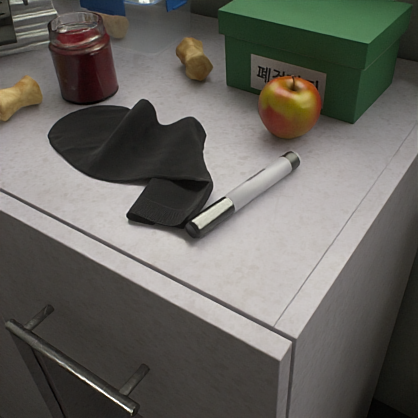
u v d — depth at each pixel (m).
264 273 0.395
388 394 1.073
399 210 0.524
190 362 0.421
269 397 0.377
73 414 0.886
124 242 0.428
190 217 0.425
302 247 0.413
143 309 0.415
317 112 0.499
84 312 0.495
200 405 0.461
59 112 0.589
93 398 0.922
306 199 0.456
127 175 0.490
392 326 0.903
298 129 0.500
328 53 0.505
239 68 0.588
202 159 0.489
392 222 0.514
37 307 0.569
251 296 0.379
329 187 0.466
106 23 0.707
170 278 0.402
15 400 0.961
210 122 0.557
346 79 0.514
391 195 0.458
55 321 0.561
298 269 0.396
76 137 0.544
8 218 0.469
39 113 0.590
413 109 0.555
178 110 0.579
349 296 0.459
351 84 0.514
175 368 0.446
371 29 0.497
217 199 0.462
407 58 0.651
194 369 0.425
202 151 0.500
